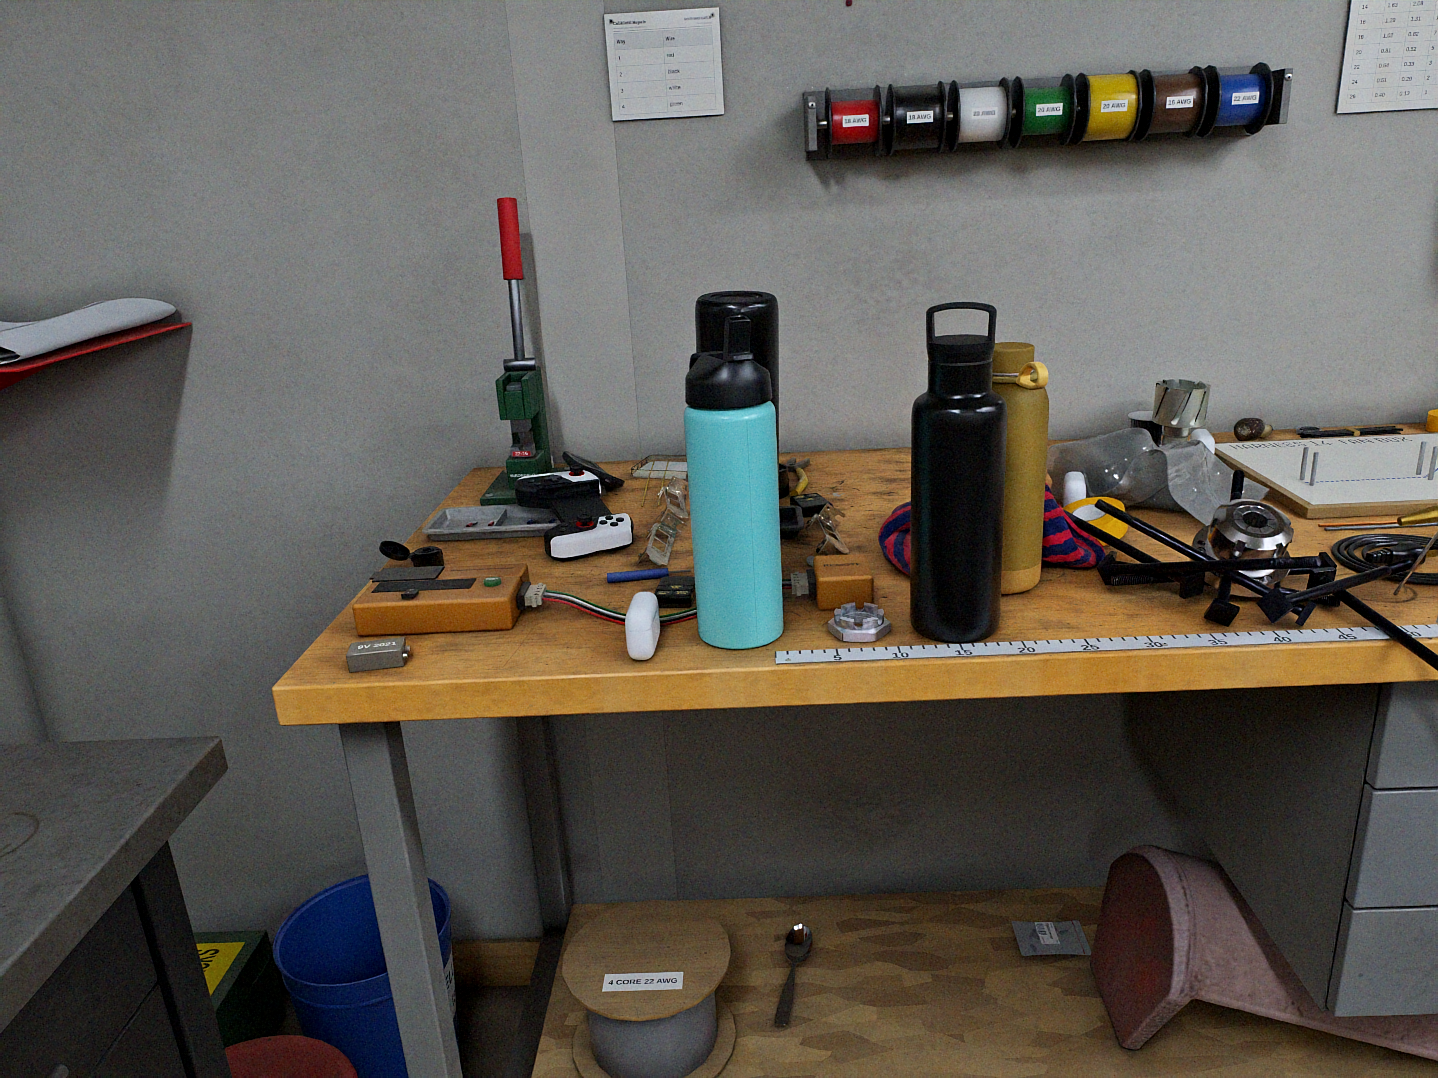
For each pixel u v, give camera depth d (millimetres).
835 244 1380
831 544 1104
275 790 1675
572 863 1712
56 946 593
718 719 1619
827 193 1359
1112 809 1661
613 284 1401
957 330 1415
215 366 1448
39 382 1459
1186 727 1321
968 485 811
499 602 924
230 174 1363
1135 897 1403
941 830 1679
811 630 901
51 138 1352
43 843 659
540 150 1346
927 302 1403
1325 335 1409
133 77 1326
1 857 647
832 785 1655
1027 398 888
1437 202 1350
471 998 1761
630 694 848
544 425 1365
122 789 715
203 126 1344
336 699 854
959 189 1354
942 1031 1408
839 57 1305
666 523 1155
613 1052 1340
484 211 1373
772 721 1618
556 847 1617
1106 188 1351
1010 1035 1396
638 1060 1329
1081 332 1413
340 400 1461
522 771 1574
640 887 1725
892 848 1692
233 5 1296
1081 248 1376
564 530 1101
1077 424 1455
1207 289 1391
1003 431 812
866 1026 1424
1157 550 1037
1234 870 1201
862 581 928
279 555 1540
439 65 1315
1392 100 1306
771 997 1483
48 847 655
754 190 1359
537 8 1291
